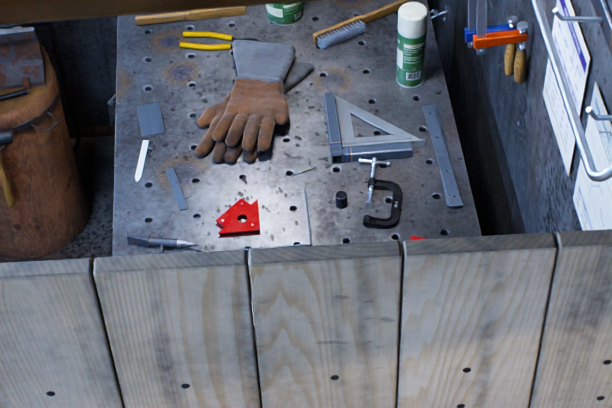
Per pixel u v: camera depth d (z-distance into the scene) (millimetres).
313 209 2691
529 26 2518
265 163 2786
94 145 4116
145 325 1118
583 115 2166
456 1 3354
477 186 3258
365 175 2752
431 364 1182
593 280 1101
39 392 1185
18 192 3616
